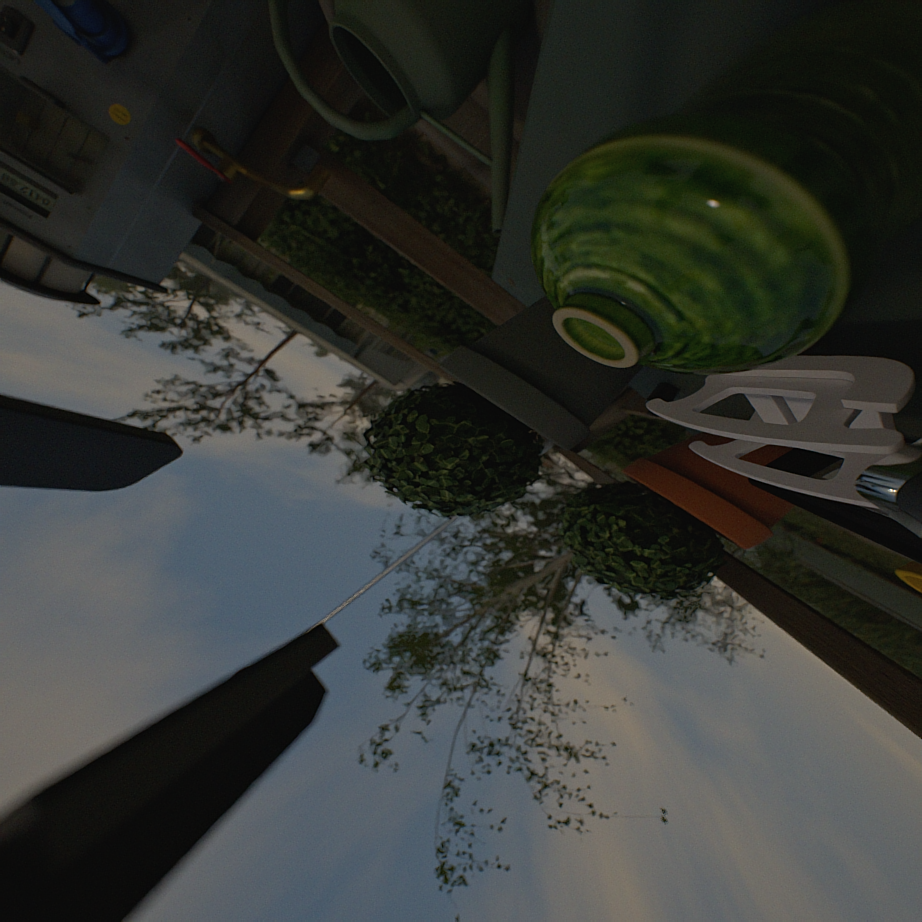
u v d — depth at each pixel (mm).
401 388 5764
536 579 6525
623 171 51
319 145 596
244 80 503
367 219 644
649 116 93
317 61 533
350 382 46242
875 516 140
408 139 1866
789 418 134
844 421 85
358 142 1665
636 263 61
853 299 53
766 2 62
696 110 54
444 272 688
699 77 78
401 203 1866
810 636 212
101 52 423
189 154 527
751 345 67
